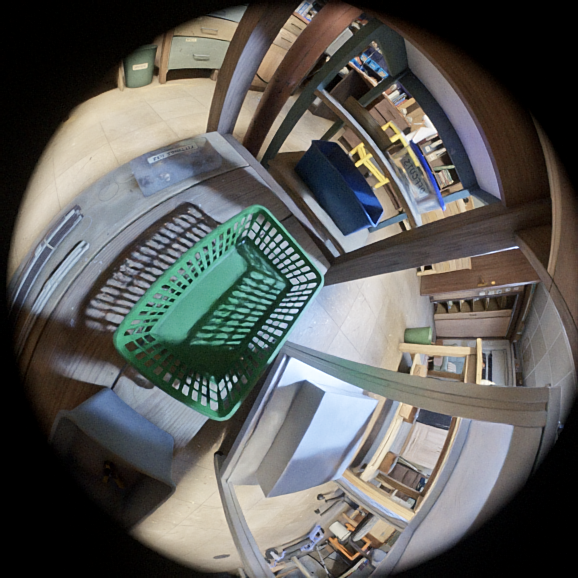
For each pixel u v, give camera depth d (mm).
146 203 170
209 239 169
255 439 300
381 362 988
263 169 351
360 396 463
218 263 255
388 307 1111
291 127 293
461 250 175
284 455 268
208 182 246
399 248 268
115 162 177
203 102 353
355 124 219
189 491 194
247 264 289
